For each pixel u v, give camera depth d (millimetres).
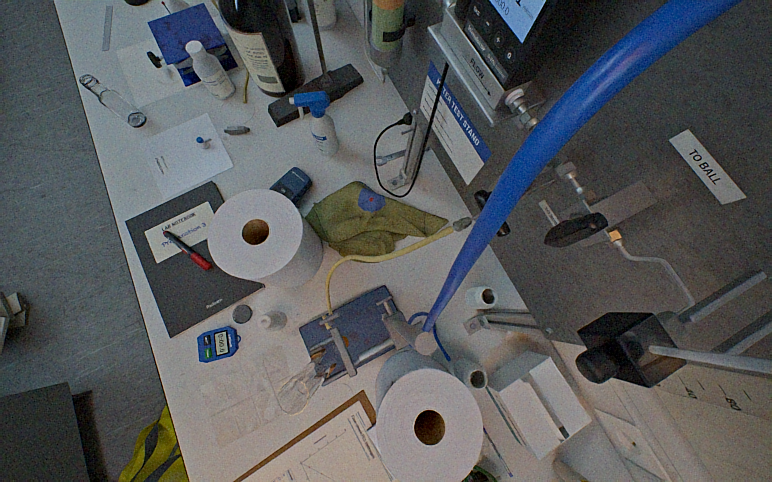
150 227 655
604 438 591
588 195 197
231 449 561
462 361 594
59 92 1830
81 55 785
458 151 402
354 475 554
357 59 818
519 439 554
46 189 1660
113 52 792
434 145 464
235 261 455
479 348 627
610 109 194
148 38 809
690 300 185
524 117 215
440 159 466
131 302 1517
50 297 1508
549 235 195
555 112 56
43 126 1763
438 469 392
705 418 388
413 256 675
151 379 1427
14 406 1108
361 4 698
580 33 191
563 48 205
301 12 855
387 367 547
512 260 397
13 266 1542
